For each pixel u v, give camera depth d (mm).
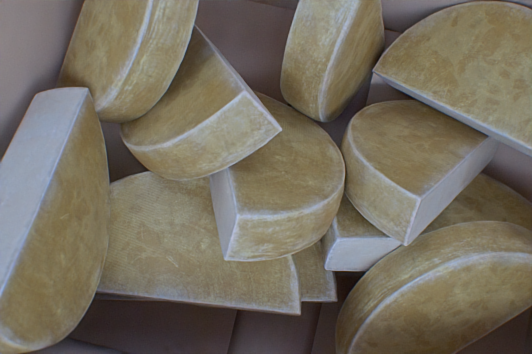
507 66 391
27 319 290
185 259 373
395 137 392
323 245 390
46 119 347
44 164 322
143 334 449
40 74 386
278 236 329
